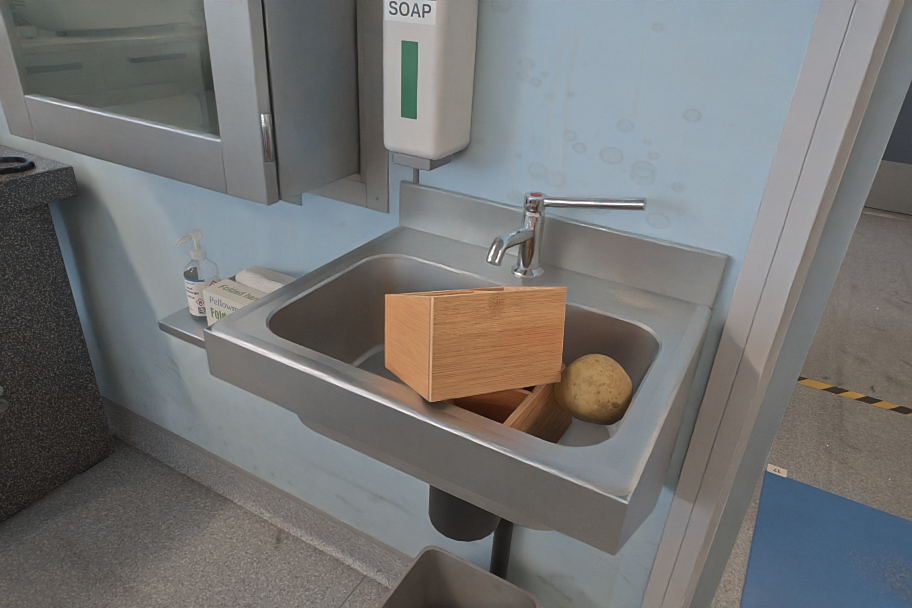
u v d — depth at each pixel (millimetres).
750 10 646
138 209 1309
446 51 739
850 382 2194
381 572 1397
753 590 1418
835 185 702
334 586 1375
